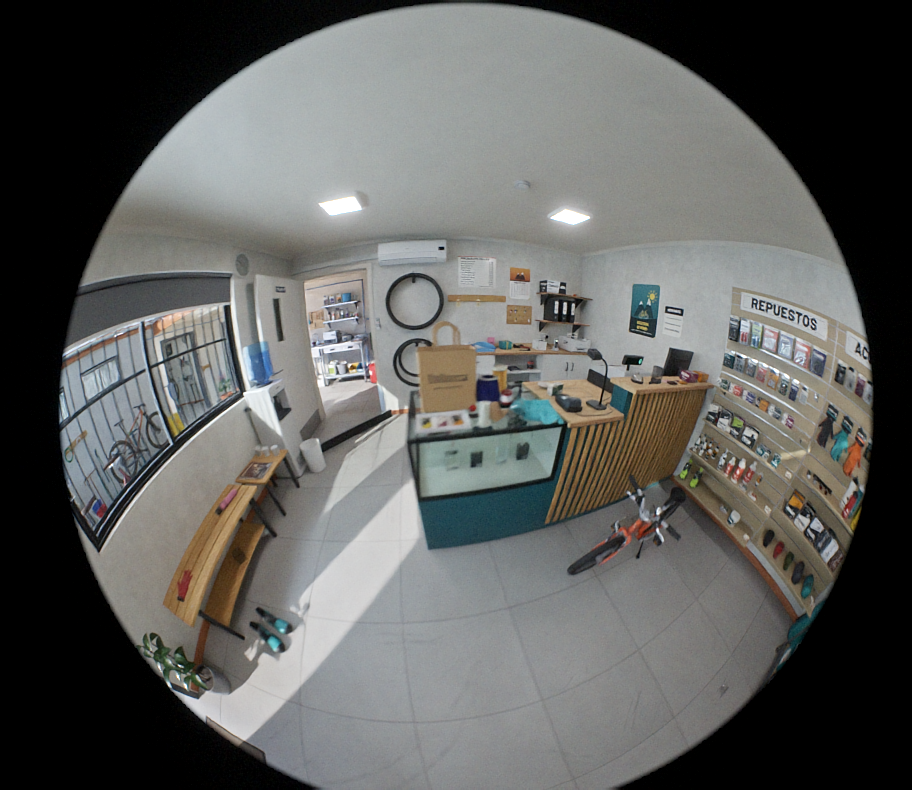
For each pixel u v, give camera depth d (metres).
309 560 1.152
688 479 1.434
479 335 3.022
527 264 2.698
